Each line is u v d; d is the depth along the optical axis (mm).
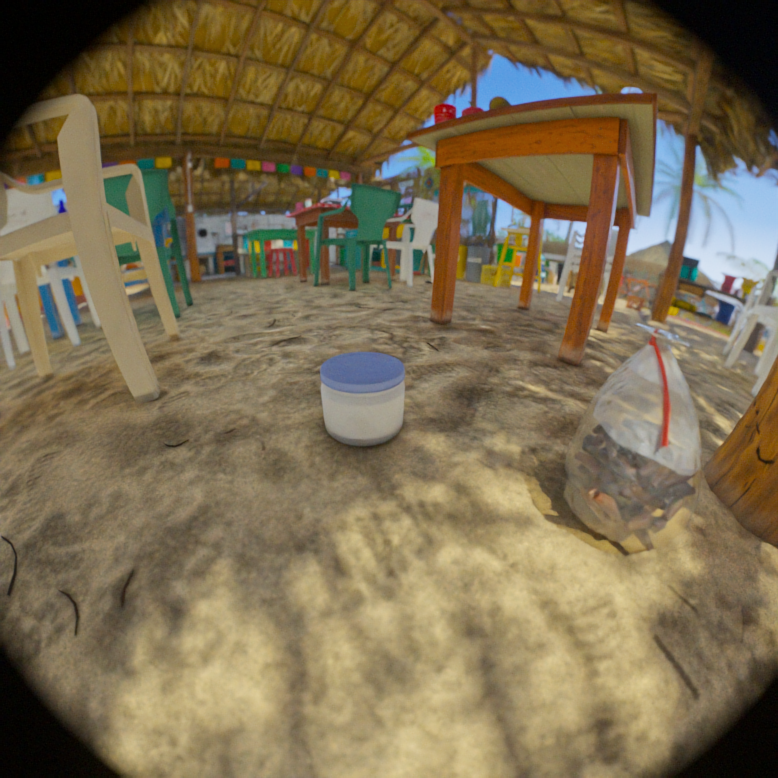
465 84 3166
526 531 263
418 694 132
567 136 479
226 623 159
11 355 581
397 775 80
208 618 158
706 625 123
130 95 1425
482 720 112
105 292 330
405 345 811
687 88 929
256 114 2841
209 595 176
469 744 98
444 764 87
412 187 4176
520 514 282
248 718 101
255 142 3357
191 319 1156
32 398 409
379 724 111
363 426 355
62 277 887
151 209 897
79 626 107
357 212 1727
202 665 124
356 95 3055
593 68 1498
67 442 305
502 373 641
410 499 302
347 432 362
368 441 368
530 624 174
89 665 86
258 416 439
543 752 85
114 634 117
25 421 329
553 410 491
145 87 1510
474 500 301
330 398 350
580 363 773
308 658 150
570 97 379
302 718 110
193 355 701
